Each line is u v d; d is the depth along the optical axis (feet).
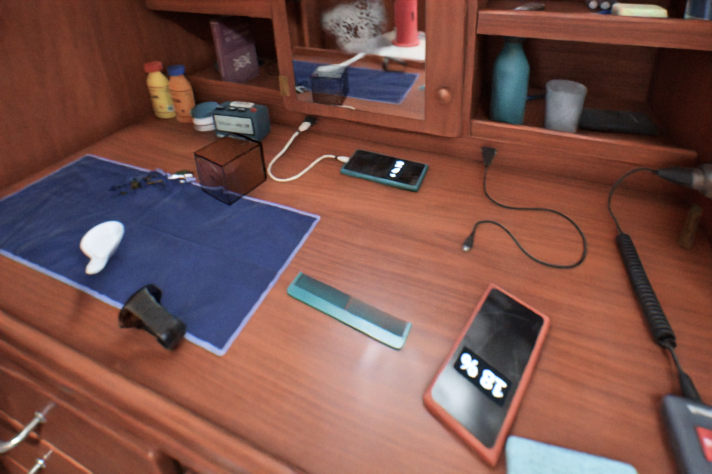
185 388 1.174
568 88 2.778
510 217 1.828
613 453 1.010
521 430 1.060
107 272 1.576
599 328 1.321
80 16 2.399
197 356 1.261
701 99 1.868
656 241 1.674
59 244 1.723
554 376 1.184
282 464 0.944
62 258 1.648
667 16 2.036
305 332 1.329
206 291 1.484
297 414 1.105
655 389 1.146
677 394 1.133
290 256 1.634
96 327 1.360
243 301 1.441
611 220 1.797
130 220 1.853
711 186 1.634
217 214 1.884
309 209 1.908
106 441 1.202
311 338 1.309
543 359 1.231
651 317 1.301
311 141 2.514
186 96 2.708
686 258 1.587
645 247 1.645
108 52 2.586
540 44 2.739
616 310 1.381
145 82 2.870
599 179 2.051
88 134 2.514
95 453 1.305
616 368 1.202
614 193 1.975
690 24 1.663
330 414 1.104
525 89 2.215
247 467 0.945
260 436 1.059
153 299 1.309
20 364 1.301
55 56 2.289
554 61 2.746
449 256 1.621
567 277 1.513
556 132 2.053
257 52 3.701
